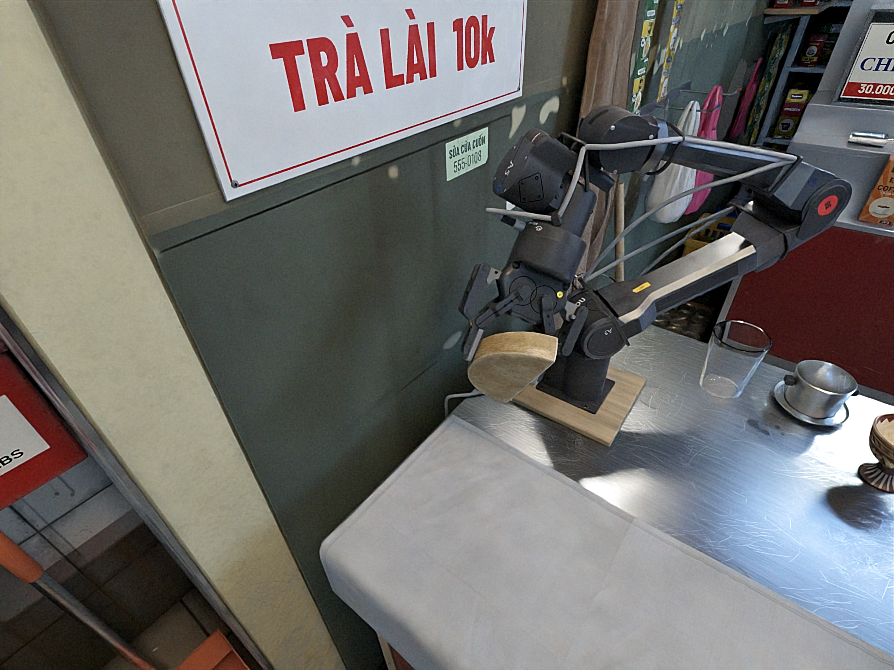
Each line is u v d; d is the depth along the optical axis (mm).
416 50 512
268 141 414
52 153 305
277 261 470
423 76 534
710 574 487
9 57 274
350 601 559
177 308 411
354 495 739
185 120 360
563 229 478
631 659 430
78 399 370
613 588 479
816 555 500
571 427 646
